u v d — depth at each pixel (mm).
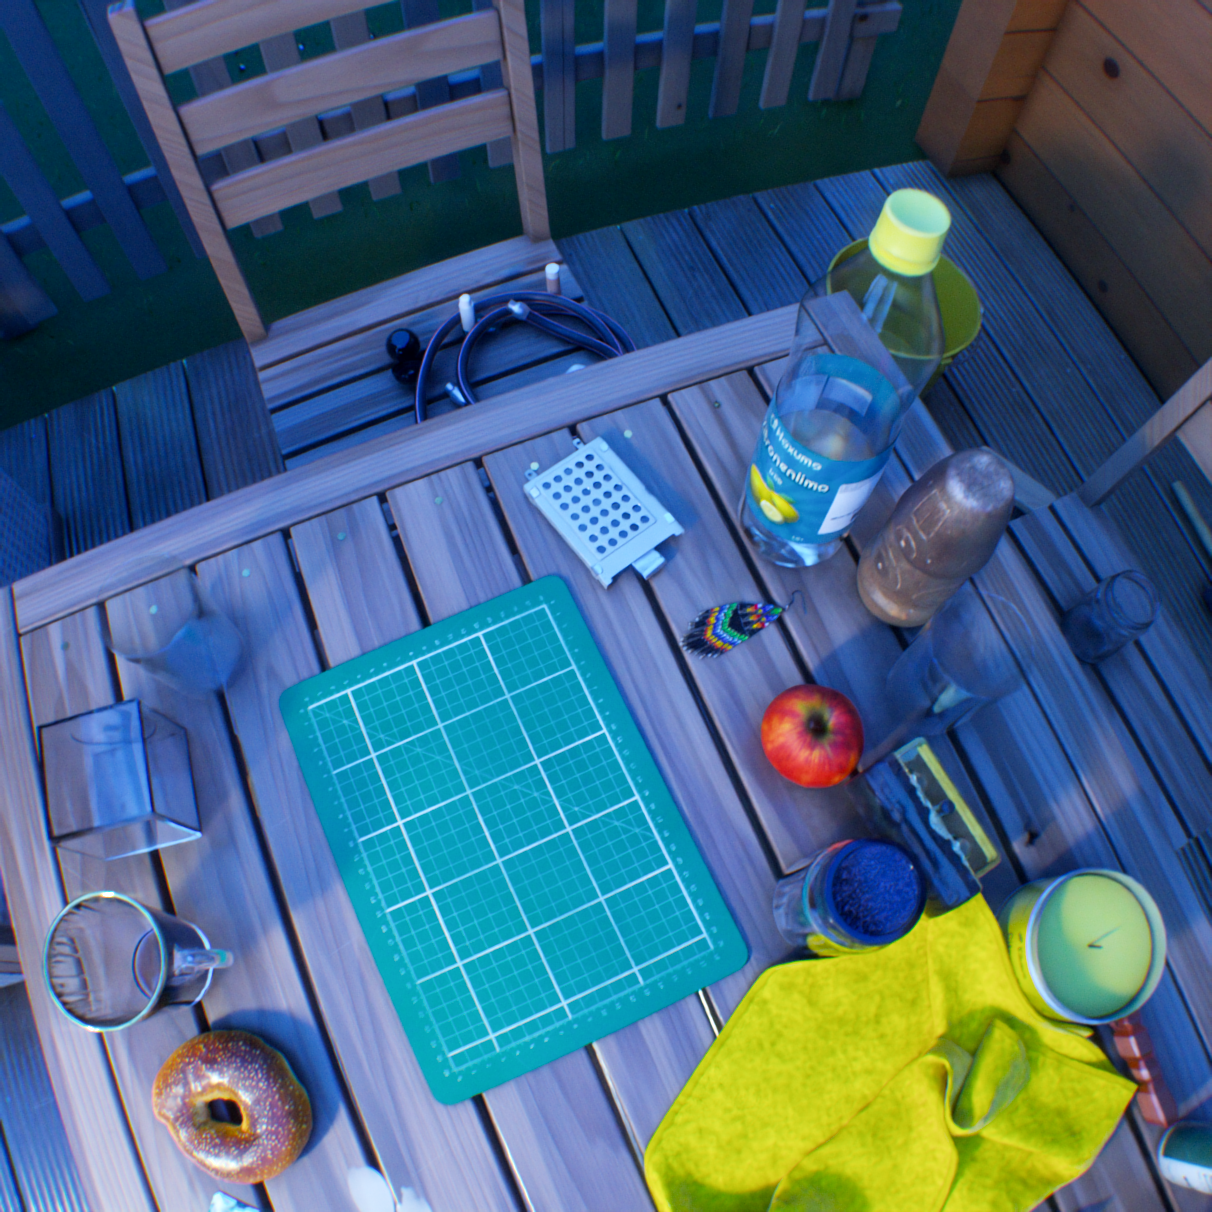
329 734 602
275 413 1035
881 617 633
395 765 596
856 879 453
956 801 576
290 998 540
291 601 639
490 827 583
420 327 1085
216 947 549
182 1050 504
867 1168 505
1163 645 960
